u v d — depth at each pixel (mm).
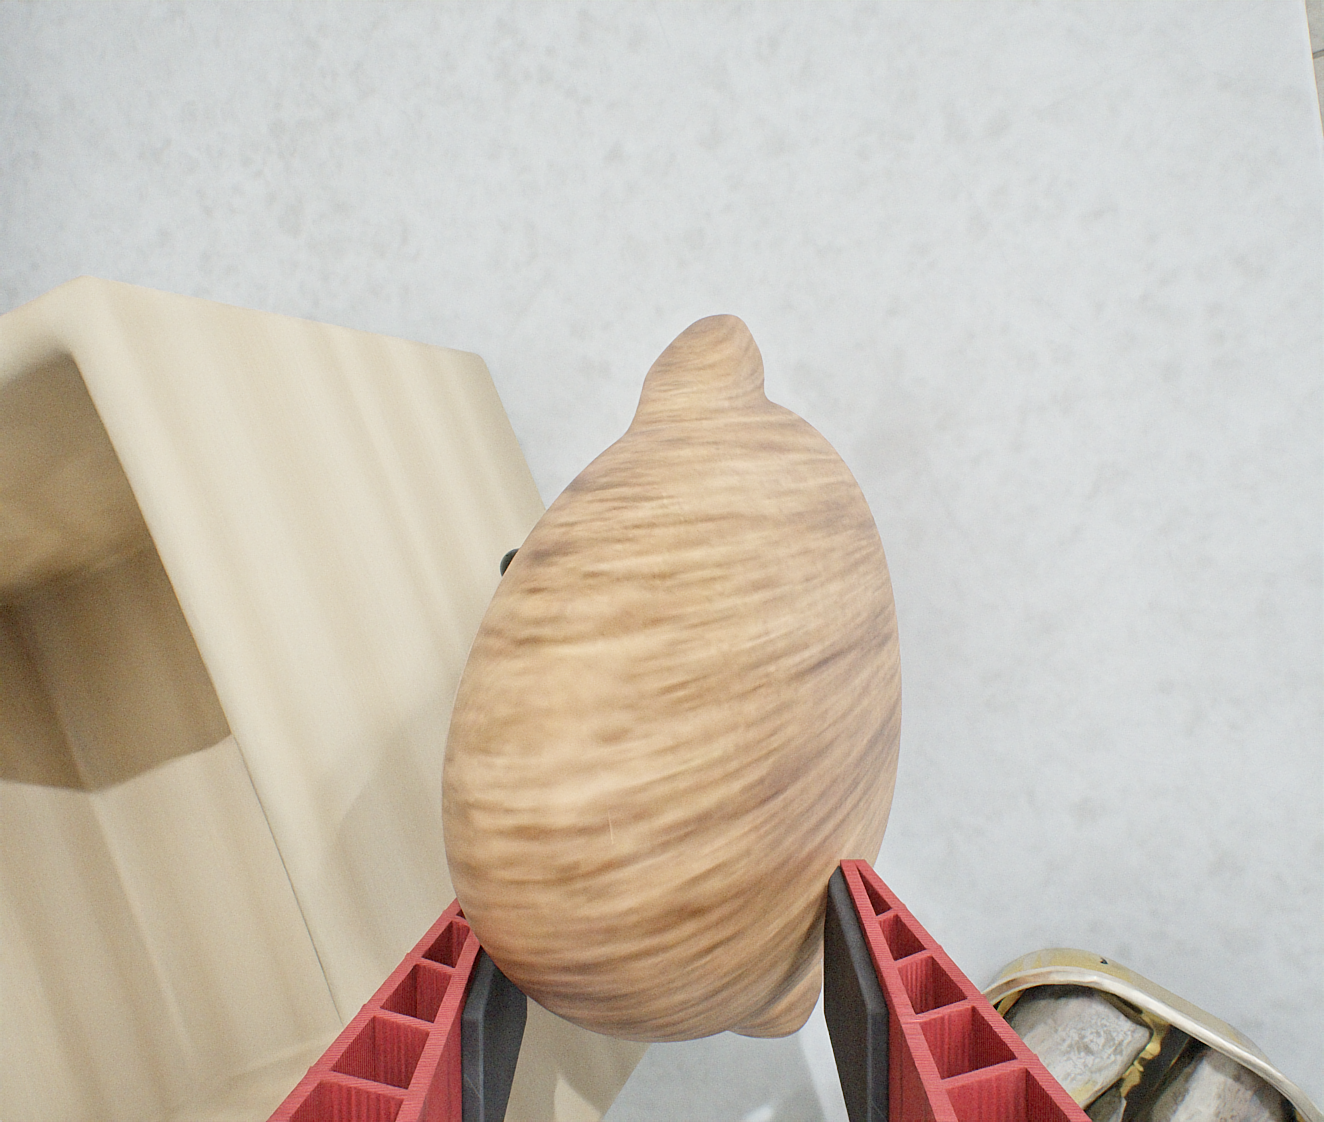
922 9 230
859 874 143
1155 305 223
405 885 167
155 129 281
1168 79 220
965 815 241
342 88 266
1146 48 220
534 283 258
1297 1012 227
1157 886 232
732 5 240
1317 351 216
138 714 290
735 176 243
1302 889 225
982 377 233
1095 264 225
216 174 277
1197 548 224
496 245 259
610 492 128
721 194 244
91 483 222
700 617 117
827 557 152
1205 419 222
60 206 290
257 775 157
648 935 107
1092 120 223
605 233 252
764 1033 169
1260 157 216
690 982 115
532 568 119
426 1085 100
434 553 208
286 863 157
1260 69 216
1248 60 216
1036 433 231
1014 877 239
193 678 284
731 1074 260
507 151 257
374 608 185
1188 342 222
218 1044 291
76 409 182
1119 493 227
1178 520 225
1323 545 219
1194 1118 218
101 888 288
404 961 121
